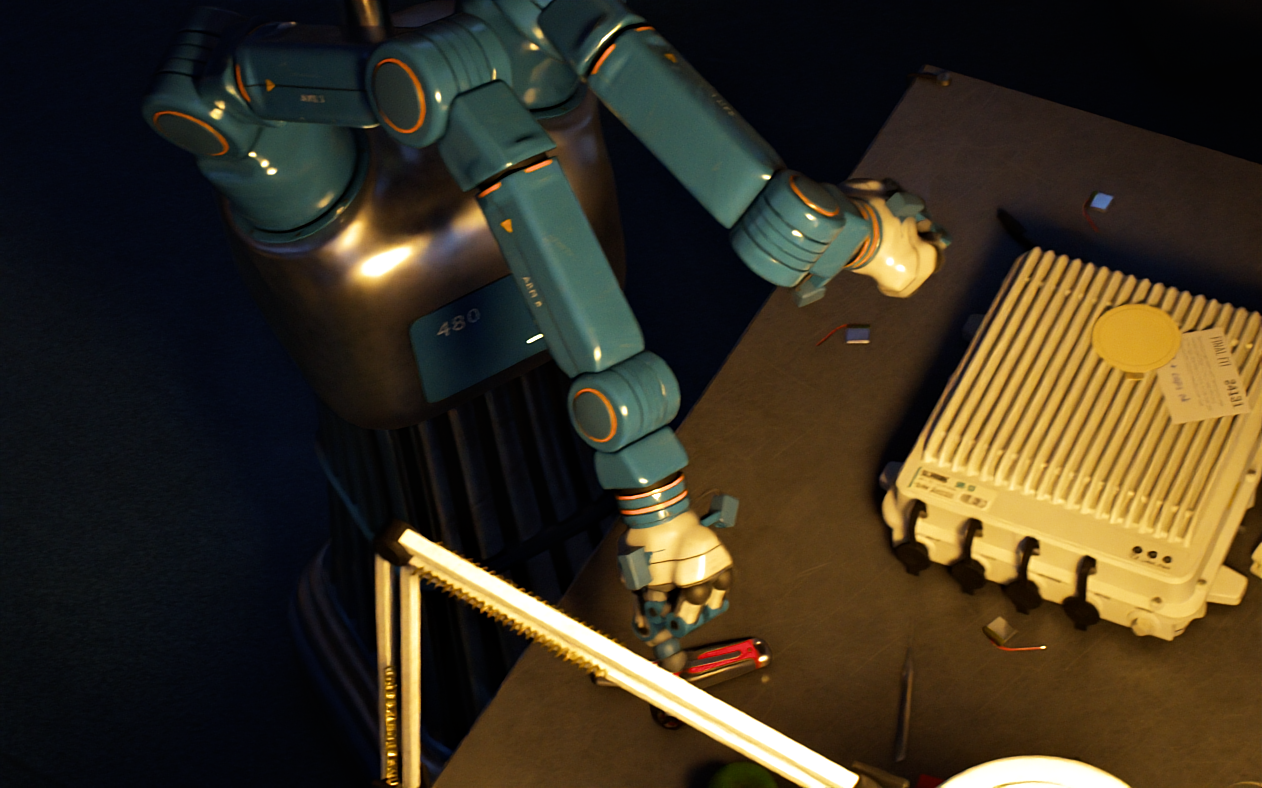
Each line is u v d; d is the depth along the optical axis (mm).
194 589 3635
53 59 4469
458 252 2571
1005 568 2337
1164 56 3917
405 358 2627
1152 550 2262
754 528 2471
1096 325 2427
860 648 2355
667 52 2135
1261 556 2307
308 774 3392
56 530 3754
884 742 2283
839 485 2486
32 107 4394
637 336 2168
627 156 4055
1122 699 2263
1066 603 2300
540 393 2815
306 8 4436
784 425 2548
